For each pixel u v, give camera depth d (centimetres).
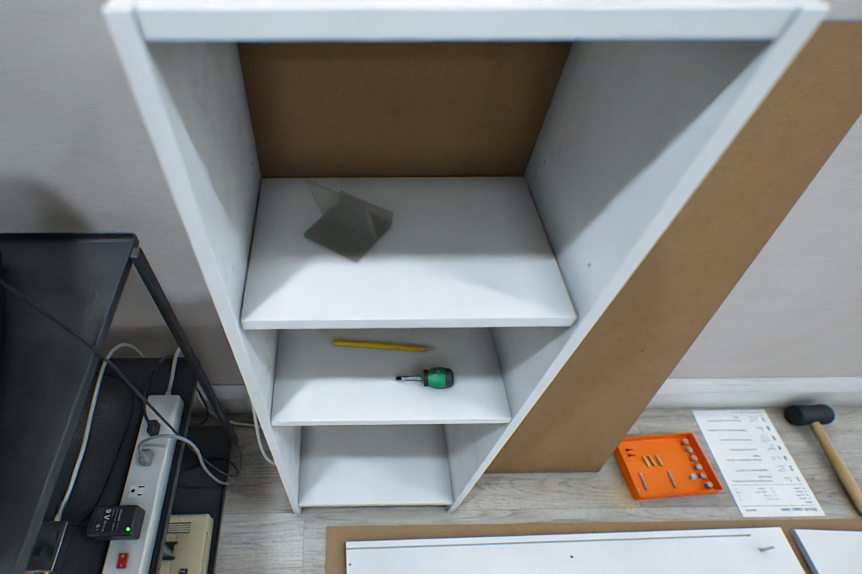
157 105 28.5
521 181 61.7
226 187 43.8
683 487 116.3
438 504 107.3
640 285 76.3
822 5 24.8
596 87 44.8
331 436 115.4
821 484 117.3
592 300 45.9
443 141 58.5
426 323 49.0
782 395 124.2
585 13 24.9
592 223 45.8
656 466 119.4
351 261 53.1
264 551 107.8
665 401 126.1
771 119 58.1
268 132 57.1
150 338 100.0
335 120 56.0
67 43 51.8
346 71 51.3
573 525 111.0
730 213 67.3
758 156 61.4
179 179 33.0
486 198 59.6
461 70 51.4
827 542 107.2
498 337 74.1
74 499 73.4
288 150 59.2
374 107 54.7
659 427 126.1
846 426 126.4
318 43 48.9
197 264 81.3
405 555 105.5
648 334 84.3
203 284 85.7
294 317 48.4
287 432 87.8
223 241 42.5
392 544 106.9
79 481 75.0
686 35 25.9
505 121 56.4
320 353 74.8
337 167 61.4
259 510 113.1
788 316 96.8
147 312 92.4
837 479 118.0
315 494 107.1
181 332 74.2
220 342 101.7
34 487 43.2
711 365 113.2
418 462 111.6
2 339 50.6
